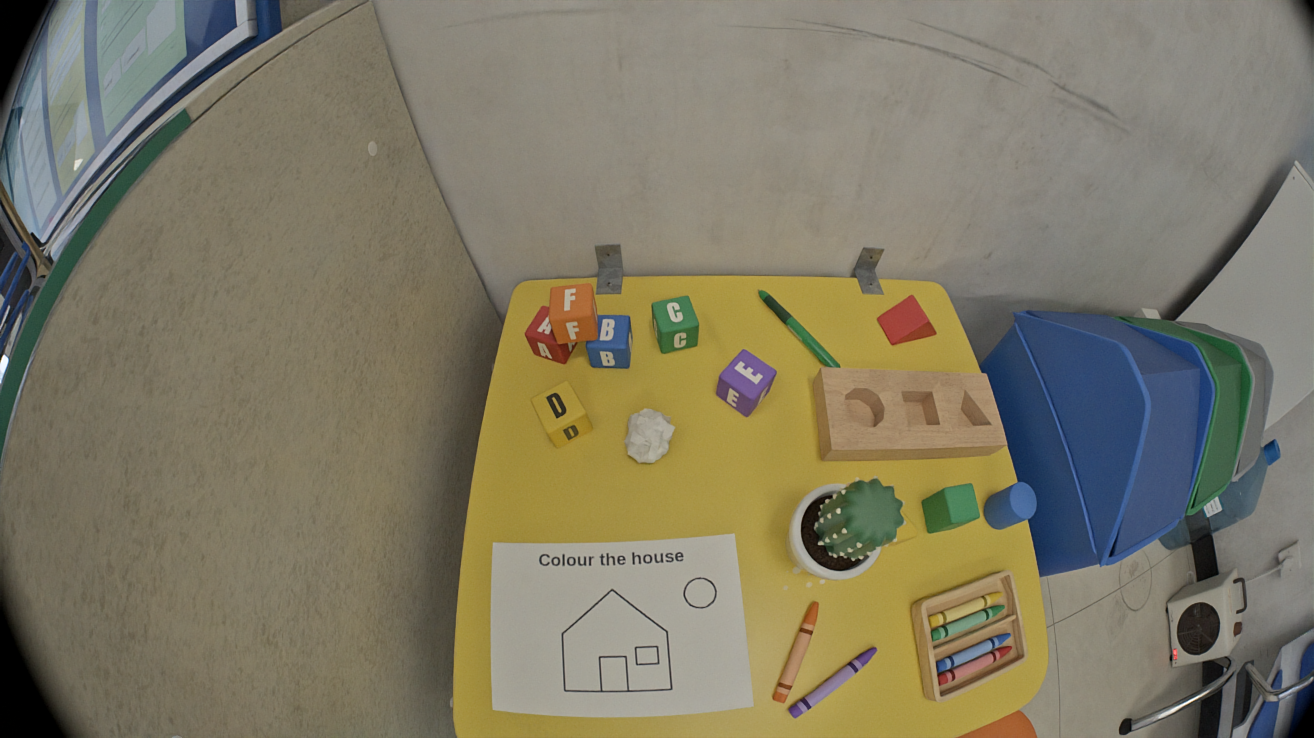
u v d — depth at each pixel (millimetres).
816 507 300
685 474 373
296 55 155
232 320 148
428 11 238
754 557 332
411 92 297
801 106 336
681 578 322
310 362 214
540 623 297
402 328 328
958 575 312
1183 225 369
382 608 254
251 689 106
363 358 273
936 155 367
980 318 604
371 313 282
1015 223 432
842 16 262
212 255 130
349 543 233
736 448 386
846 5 253
